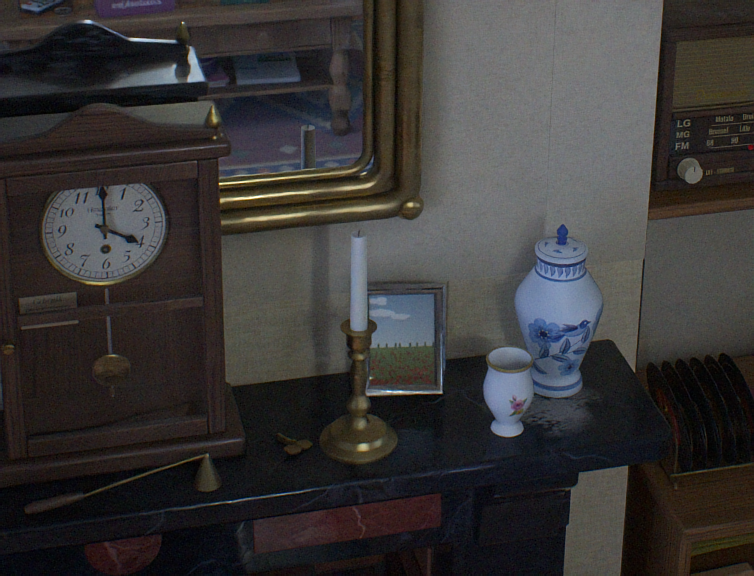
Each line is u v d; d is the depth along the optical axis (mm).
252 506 2209
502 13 2331
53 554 2334
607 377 2476
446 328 2498
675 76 2655
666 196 2727
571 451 2315
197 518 2194
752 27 2644
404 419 2367
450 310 2487
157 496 2198
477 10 2319
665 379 2711
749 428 2769
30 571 2335
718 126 2710
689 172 2685
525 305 2374
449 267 2458
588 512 2694
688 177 2688
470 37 2331
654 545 2818
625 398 2429
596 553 2729
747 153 2730
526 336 2398
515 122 2399
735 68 2678
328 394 2417
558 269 2354
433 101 2353
